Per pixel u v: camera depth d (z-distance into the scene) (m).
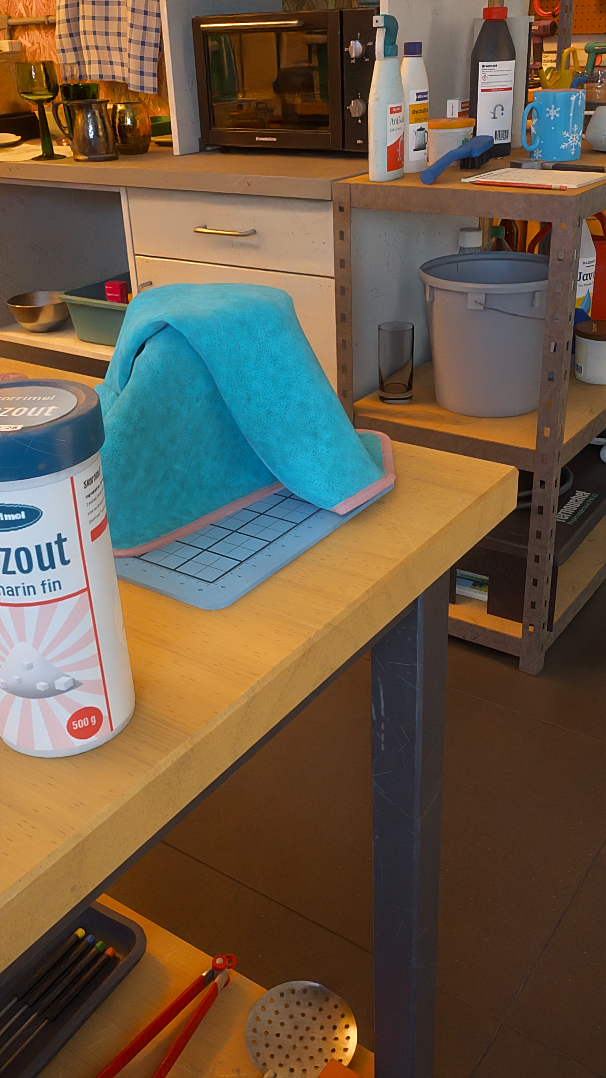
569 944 1.375
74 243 2.793
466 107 1.964
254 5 2.301
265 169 1.944
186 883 1.500
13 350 2.705
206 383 0.554
